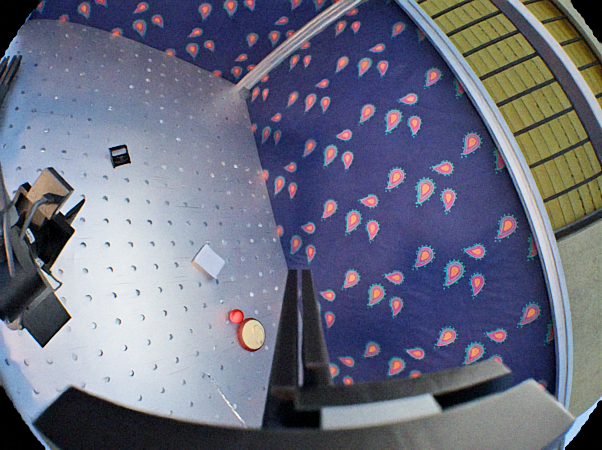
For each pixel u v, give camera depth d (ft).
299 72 2.701
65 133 1.293
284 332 0.202
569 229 1.784
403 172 2.024
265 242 2.596
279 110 2.857
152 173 1.820
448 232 1.801
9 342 0.631
